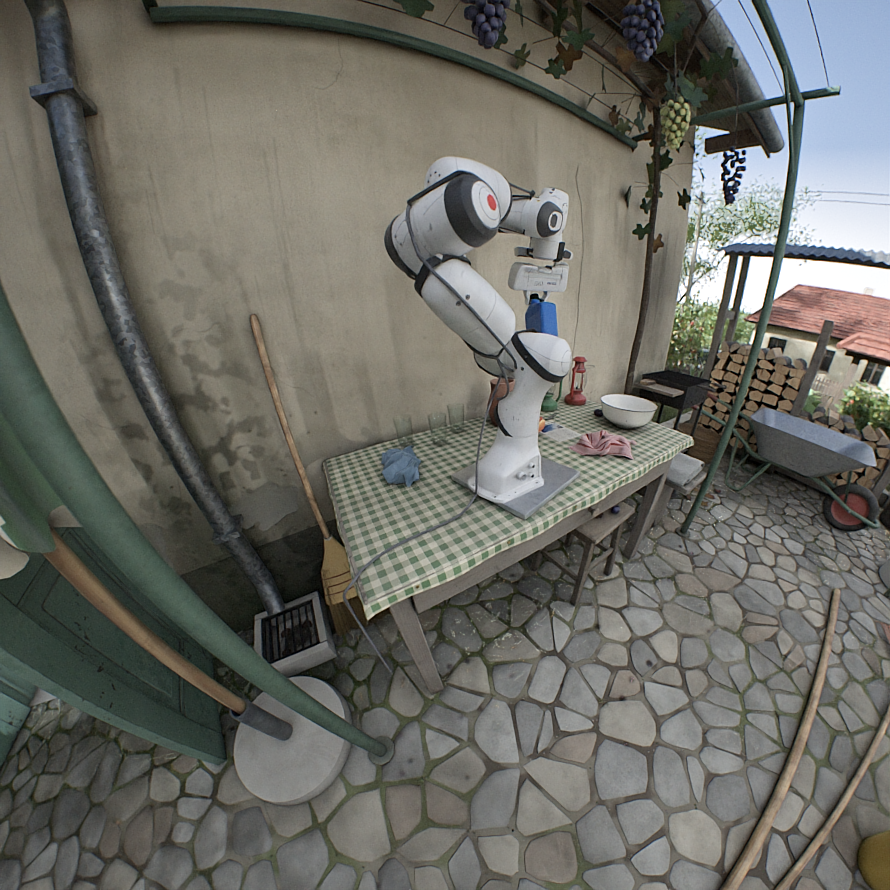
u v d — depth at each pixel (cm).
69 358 45.3
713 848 44.9
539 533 68.1
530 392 62.5
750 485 197.7
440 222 33.7
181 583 25.5
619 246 127.7
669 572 136.4
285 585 117.8
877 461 134.9
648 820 55.7
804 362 173.9
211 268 58.1
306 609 117.4
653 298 161.5
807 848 34.9
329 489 84.3
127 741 63.8
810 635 91.7
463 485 80.7
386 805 64.5
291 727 75.8
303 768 66.9
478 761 76.3
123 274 45.8
